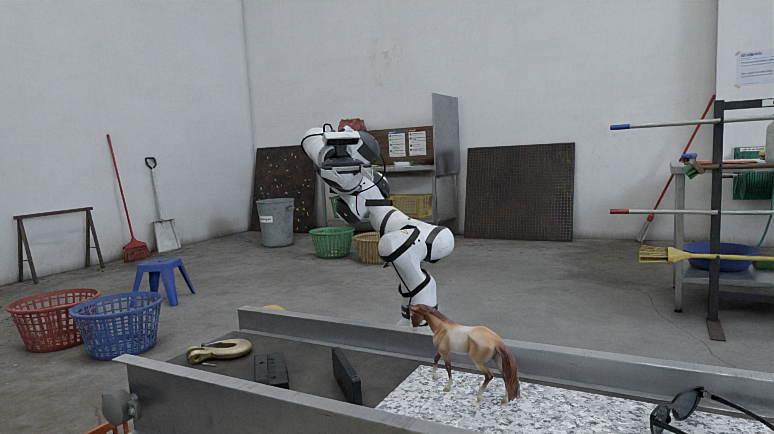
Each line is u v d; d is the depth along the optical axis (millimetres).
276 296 3547
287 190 6624
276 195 6705
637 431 756
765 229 3959
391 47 5829
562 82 5014
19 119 4452
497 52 5273
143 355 2577
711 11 4371
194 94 6109
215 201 6420
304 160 6543
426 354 1074
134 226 5438
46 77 4642
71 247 4860
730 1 4180
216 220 6439
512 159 5286
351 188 1652
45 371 2438
